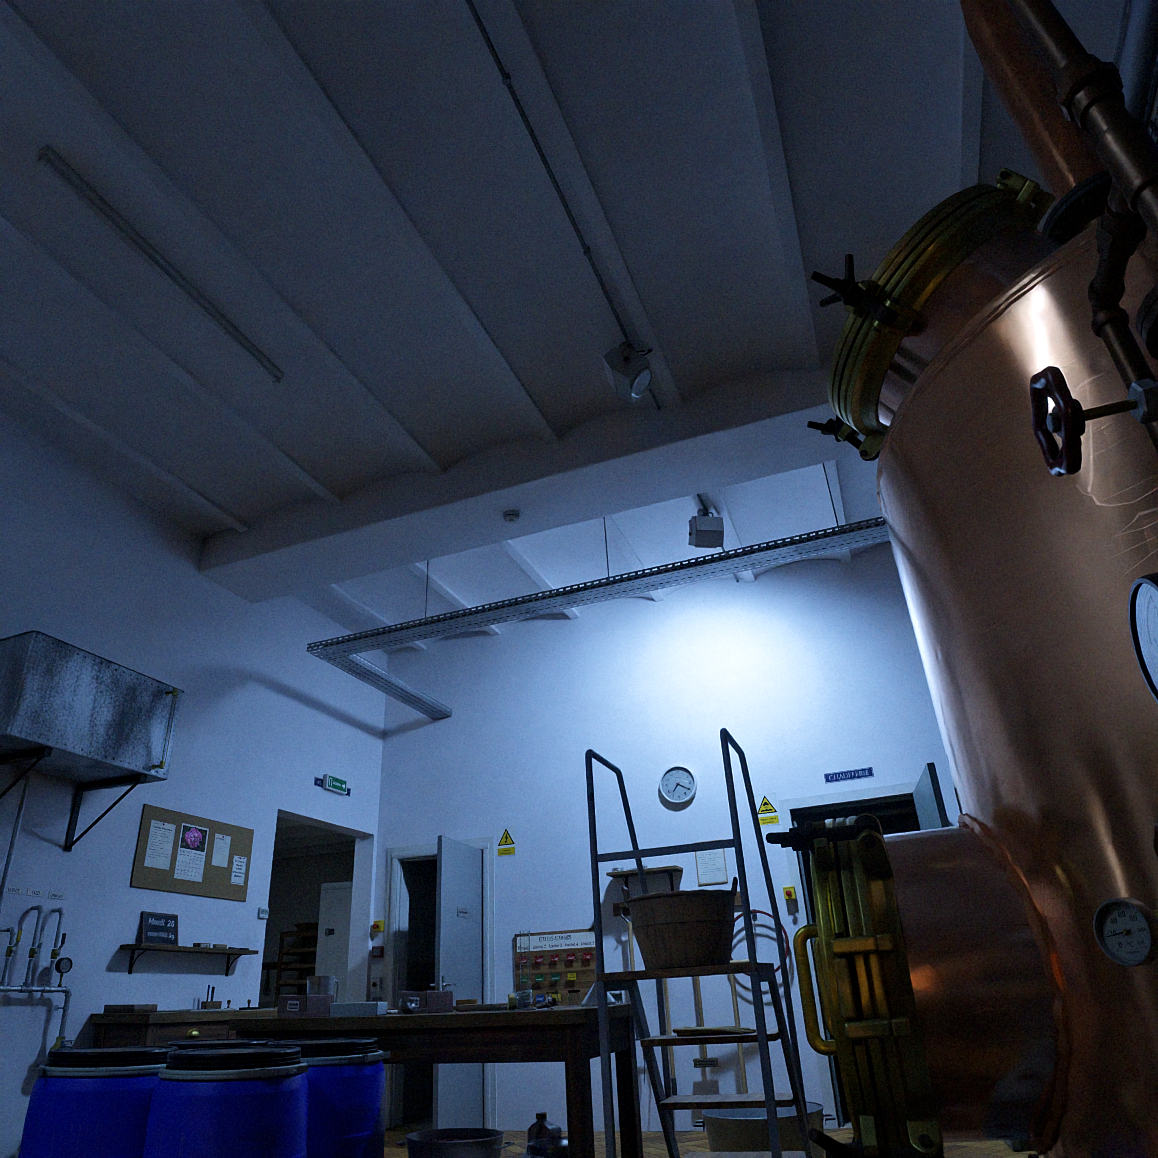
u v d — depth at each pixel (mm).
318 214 3558
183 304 3960
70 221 3469
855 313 1328
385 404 4637
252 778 5817
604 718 6808
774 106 3100
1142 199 658
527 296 4068
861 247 3873
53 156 3171
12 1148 3644
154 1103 2306
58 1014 4042
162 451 4949
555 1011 2957
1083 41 2969
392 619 7259
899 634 6190
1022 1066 883
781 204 3513
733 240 3791
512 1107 5754
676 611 6983
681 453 4753
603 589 5215
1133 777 799
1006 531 997
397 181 3376
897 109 3227
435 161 3358
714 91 3114
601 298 4065
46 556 4584
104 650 4839
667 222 3690
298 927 10824
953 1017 911
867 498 5905
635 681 6847
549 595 5308
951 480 1108
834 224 3726
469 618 5508
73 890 4296
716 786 6220
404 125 3196
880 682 6091
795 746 6126
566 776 6712
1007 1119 909
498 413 4854
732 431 4586
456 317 4087
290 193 3453
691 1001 5632
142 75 2923
